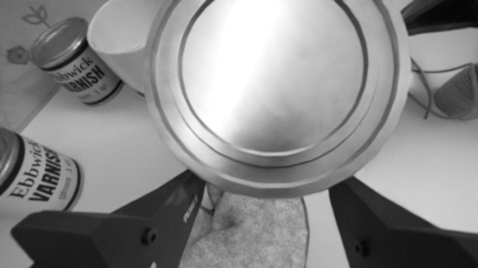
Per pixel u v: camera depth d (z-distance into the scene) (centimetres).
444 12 14.3
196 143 9.3
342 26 8.4
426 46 35.0
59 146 38.9
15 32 35.9
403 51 7.7
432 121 29.4
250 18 9.0
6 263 30.8
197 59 9.4
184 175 10.8
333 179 8.1
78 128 39.9
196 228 26.2
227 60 9.2
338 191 10.1
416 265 5.3
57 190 29.5
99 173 34.9
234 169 9.0
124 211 7.9
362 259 7.9
